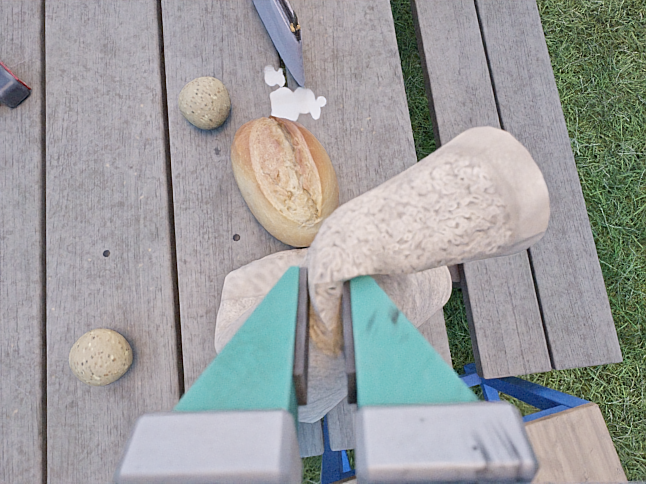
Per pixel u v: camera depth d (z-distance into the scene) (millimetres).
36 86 497
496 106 821
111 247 460
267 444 64
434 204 98
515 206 102
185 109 442
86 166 478
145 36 506
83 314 448
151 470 62
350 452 1108
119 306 449
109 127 486
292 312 90
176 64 499
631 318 1161
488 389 1004
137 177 474
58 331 445
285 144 402
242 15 510
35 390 435
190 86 437
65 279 455
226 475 61
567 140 792
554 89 811
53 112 490
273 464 61
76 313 448
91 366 386
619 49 1300
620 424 1095
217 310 447
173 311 450
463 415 66
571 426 600
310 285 94
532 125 798
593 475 589
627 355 1130
